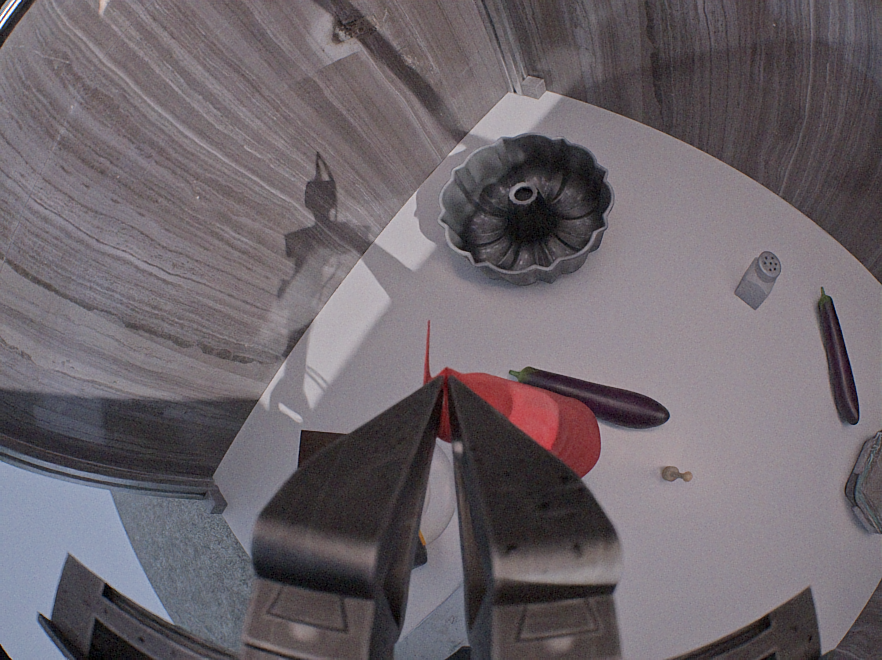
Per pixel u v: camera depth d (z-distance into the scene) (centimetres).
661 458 44.9
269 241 55.3
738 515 37.6
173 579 164.9
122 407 45.2
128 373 44.4
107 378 41.2
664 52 42.9
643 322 51.7
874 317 34.2
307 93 45.4
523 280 53.5
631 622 37.7
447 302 63.3
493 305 60.5
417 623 47.3
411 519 8.6
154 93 28.8
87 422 39.7
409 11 47.0
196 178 40.4
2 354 22.3
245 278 55.2
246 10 30.4
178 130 34.5
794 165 39.7
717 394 44.6
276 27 35.2
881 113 14.3
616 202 58.9
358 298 69.7
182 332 50.2
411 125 63.1
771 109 35.4
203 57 30.8
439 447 55.6
